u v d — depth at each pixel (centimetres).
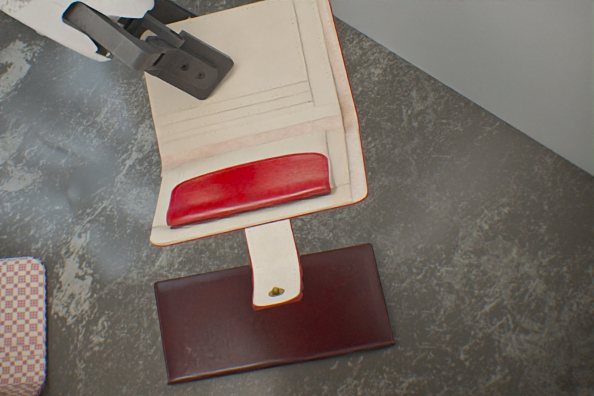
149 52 64.7
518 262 100.4
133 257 103.8
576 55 86.6
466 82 103.8
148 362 100.0
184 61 69.4
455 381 97.0
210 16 73.9
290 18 72.7
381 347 98.1
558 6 82.5
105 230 105.0
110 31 64.4
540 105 97.8
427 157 104.8
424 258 101.3
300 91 71.2
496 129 105.2
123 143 108.1
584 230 100.9
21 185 107.5
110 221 105.3
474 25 93.5
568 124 97.3
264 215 63.2
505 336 98.0
